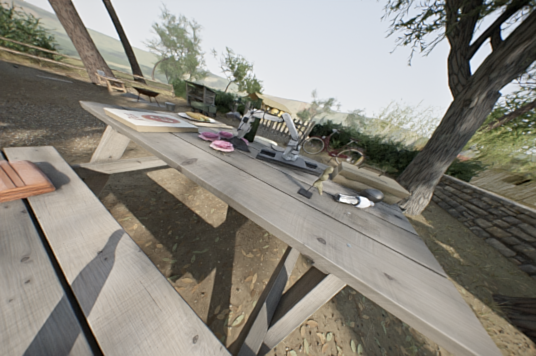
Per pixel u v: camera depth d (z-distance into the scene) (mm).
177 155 408
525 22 1054
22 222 352
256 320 332
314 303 291
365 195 457
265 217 275
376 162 4483
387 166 4306
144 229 759
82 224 386
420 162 1621
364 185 531
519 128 8848
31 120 1453
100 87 4299
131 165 786
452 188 2864
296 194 395
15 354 205
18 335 218
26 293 256
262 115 514
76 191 473
